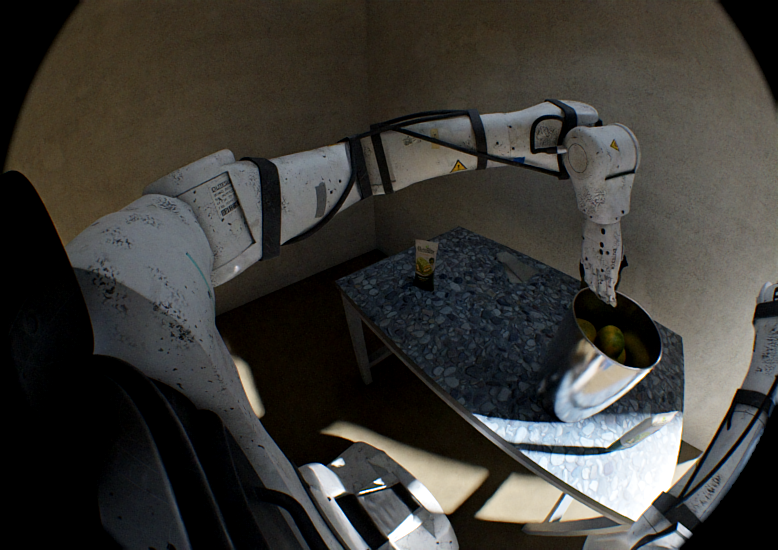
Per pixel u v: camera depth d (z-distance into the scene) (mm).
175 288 61
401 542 344
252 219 175
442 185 1571
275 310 1755
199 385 63
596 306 420
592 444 292
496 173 1219
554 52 683
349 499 241
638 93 482
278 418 995
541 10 598
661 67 332
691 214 454
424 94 1376
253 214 175
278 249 208
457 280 852
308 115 1574
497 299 751
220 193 146
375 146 295
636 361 301
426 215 1807
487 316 687
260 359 1330
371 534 184
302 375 1263
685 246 505
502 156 284
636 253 725
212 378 67
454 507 623
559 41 634
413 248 1064
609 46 473
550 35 648
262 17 956
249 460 71
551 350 402
